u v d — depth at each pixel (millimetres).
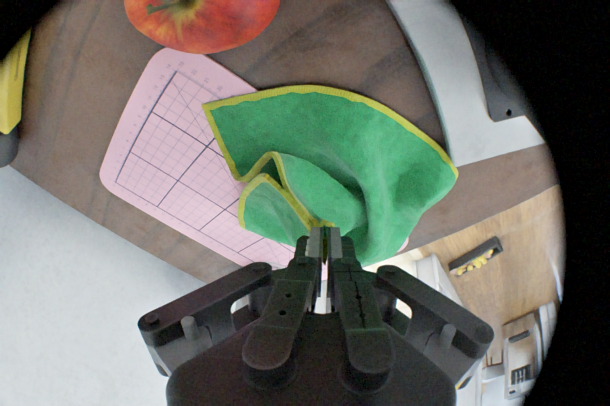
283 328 75
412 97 135
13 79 125
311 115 157
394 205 201
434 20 77
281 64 140
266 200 209
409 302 91
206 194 244
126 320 345
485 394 4959
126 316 347
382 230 193
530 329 1835
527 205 954
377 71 129
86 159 231
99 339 310
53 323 275
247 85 153
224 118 174
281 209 203
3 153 181
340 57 128
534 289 1555
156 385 338
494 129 113
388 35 107
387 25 102
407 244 253
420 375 60
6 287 241
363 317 77
